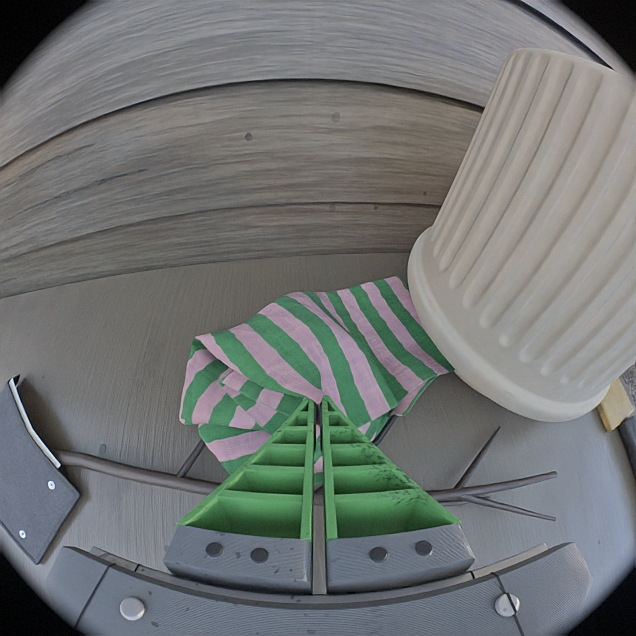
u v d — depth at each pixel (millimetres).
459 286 158
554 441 170
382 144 221
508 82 87
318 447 157
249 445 161
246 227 284
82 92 119
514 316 126
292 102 183
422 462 169
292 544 52
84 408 172
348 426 111
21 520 86
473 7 104
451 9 110
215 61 139
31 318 225
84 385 185
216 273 277
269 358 162
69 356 201
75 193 194
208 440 152
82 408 172
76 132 149
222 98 170
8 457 103
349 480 83
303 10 116
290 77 160
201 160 210
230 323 237
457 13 112
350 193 260
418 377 188
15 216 180
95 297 251
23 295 249
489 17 109
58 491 115
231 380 170
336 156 228
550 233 95
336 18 123
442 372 192
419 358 210
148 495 141
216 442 152
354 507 69
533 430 179
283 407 159
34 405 162
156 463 156
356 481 83
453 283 164
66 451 138
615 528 105
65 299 247
